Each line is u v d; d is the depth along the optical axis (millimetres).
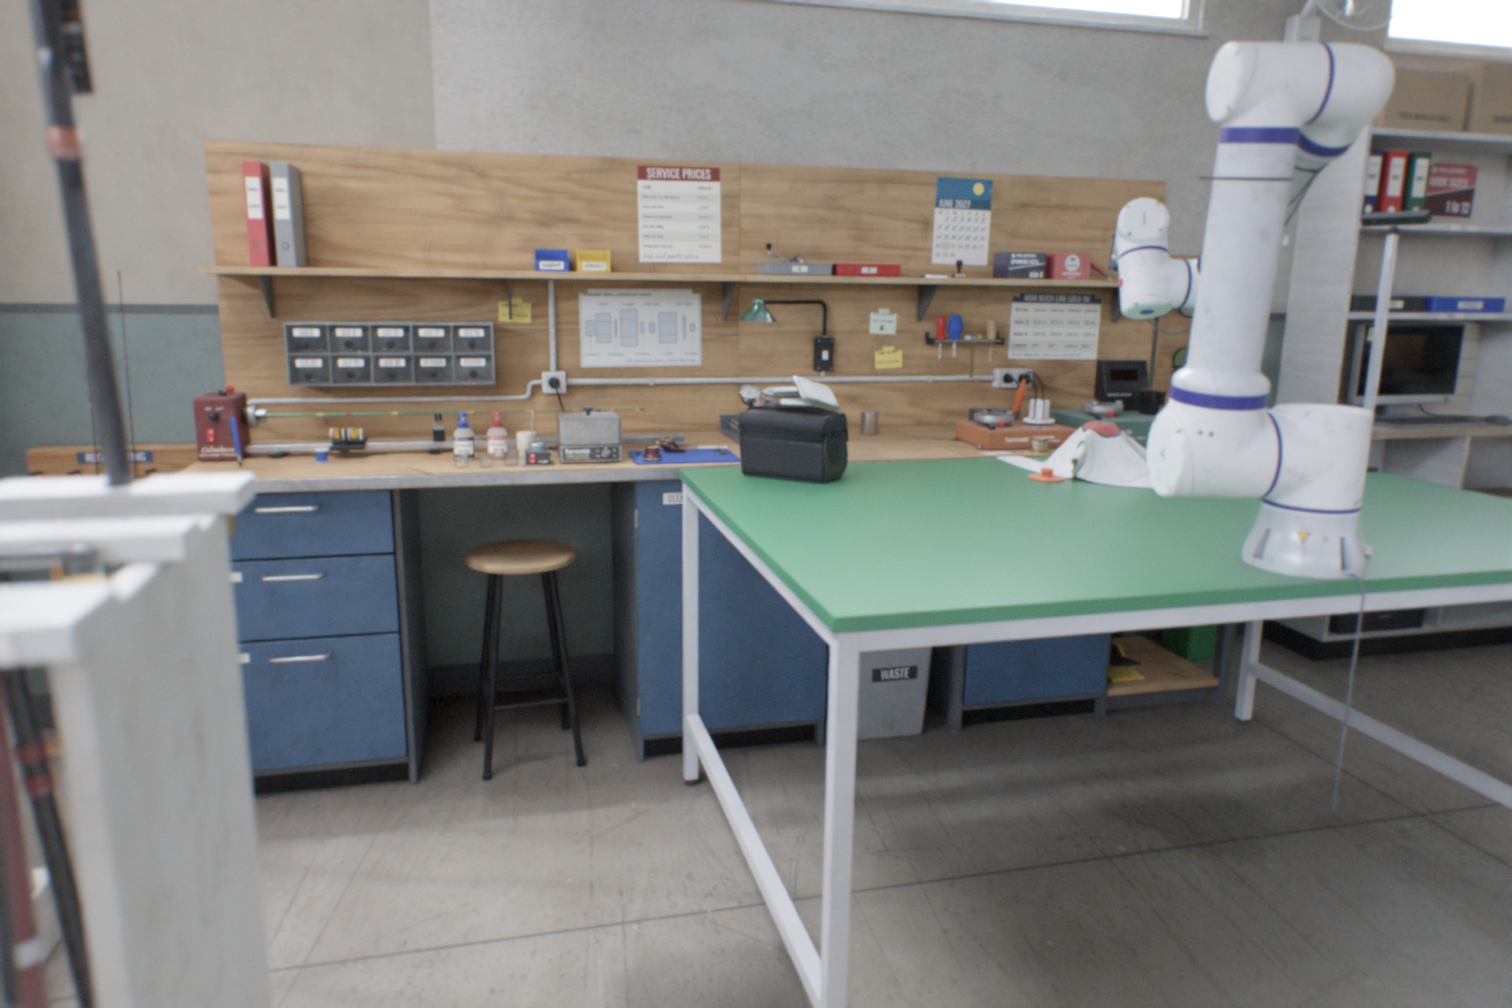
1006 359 3771
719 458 2959
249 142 3037
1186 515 2280
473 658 3537
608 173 3300
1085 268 3605
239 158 3039
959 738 3263
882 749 3179
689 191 3373
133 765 601
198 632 738
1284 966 2183
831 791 1628
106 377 792
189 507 800
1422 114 3686
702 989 2087
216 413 2778
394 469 2735
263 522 2655
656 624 2972
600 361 3415
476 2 3125
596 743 3193
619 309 3395
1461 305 3903
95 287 778
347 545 2718
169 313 3096
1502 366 4179
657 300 3420
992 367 3764
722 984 2103
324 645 2756
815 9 3372
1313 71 1592
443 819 2731
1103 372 3502
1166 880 2495
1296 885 2481
